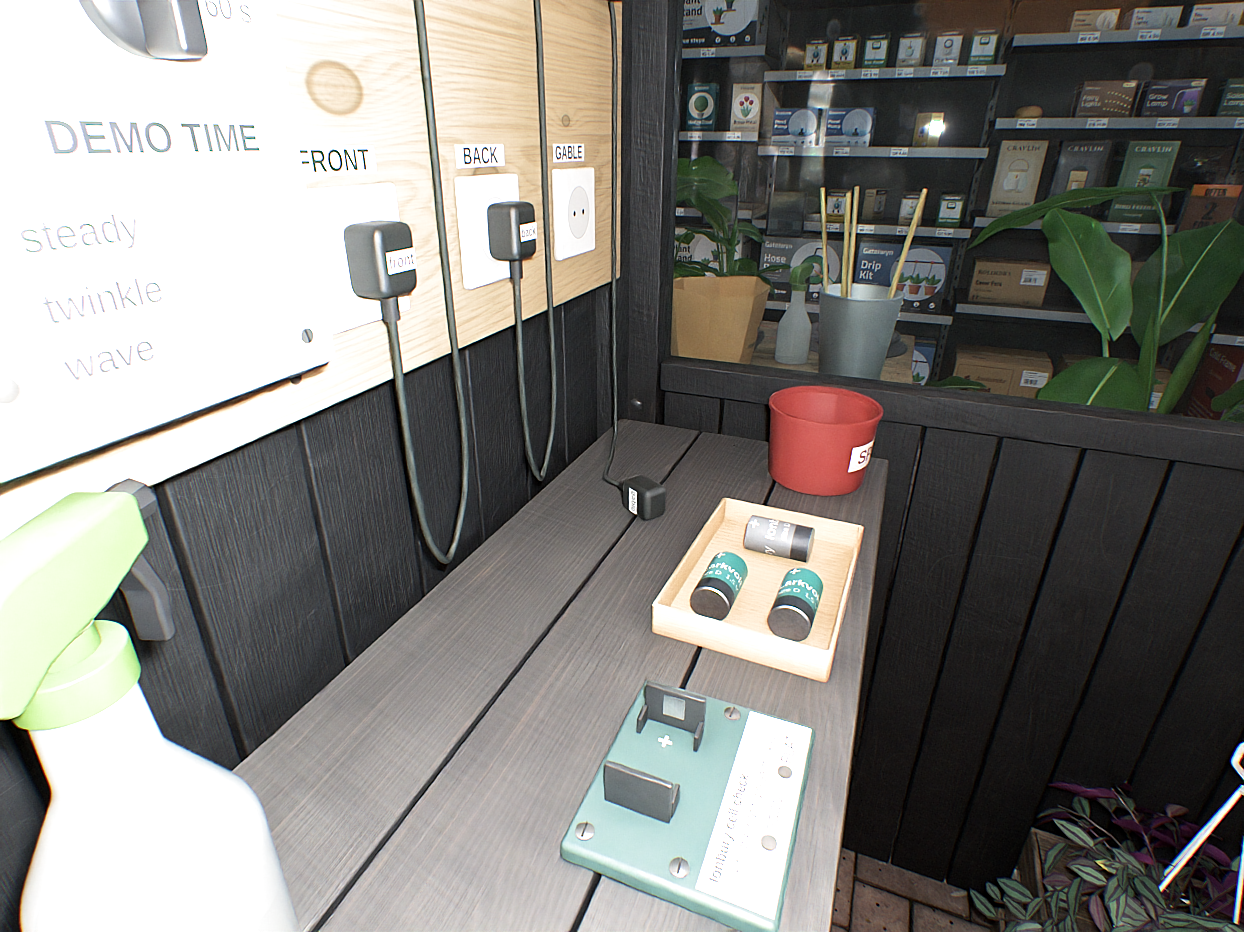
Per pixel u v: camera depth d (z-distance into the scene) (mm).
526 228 551
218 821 275
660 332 1094
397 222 420
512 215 537
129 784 251
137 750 252
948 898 1326
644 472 824
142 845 252
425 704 485
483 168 552
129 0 232
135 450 329
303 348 337
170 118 260
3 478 231
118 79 241
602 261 798
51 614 220
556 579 623
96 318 247
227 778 295
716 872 360
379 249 405
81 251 239
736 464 846
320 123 397
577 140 692
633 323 1094
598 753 447
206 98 271
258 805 303
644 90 952
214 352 293
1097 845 935
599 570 637
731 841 376
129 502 252
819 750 450
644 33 924
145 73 249
